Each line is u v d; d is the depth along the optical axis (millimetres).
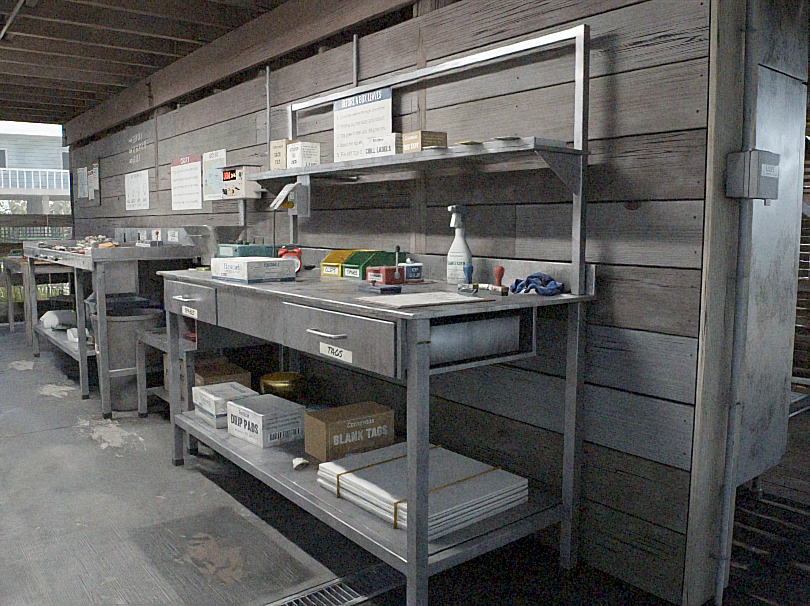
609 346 1994
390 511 1901
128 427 3578
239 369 3468
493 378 2383
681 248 1794
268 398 2775
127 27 3742
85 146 6696
